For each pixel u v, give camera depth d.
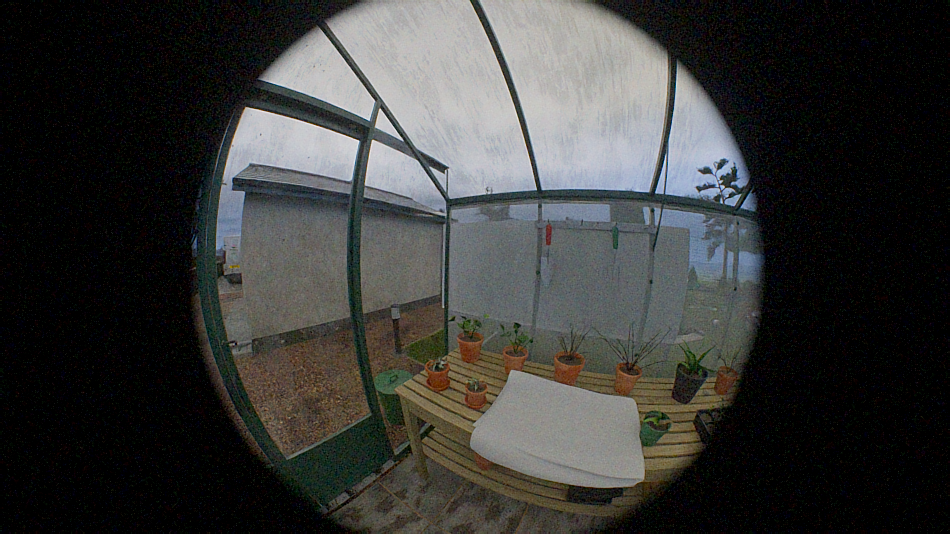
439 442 0.858
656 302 0.864
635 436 0.365
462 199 1.219
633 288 0.942
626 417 0.452
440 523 0.457
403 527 0.390
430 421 0.613
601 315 1.060
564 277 1.175
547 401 0.646
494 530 0.425
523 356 0.844
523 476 0.622
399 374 1.370
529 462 0.394
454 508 0.566
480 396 0.633
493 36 0.356
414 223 4.219
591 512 0.329
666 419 0.328
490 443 0.471
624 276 0.977
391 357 2.256
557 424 0.525
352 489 0.533
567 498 0.425
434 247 4.921
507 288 1.380
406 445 0.953
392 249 3.736
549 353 2.512
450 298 1.651
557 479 0.326
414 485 0.691
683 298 0.759
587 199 0.942
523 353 0.905
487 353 1.098
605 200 0.892
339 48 0.367
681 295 0.767
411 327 3.332
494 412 0.612
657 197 0.673
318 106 0.424
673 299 0.800
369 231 3.208
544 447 0.428
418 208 4.206
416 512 0.506
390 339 2.759
